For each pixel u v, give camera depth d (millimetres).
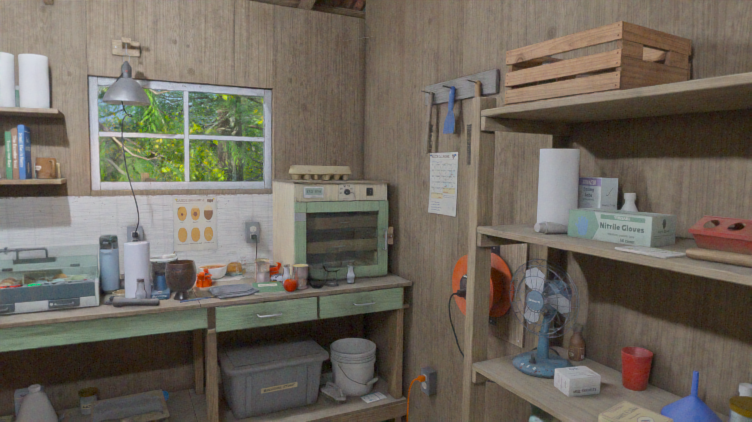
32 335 1773
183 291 2066
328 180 2450
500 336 1901
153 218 2467
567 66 1195
